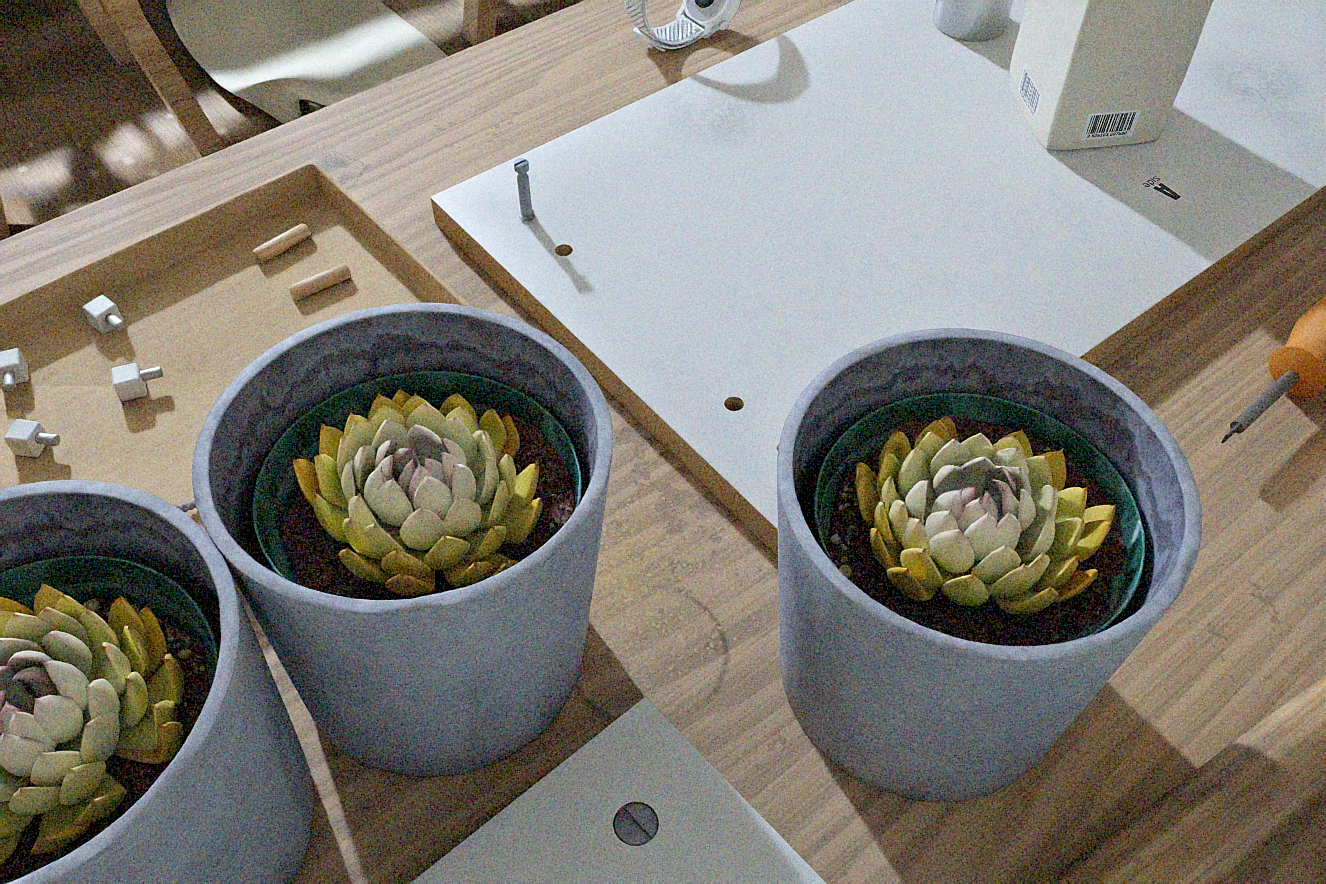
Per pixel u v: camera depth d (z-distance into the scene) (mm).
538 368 421
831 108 670
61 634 346
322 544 400
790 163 639
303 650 370
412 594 375
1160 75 616
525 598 359
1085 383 407
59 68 2039
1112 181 631
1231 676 467
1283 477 530
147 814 304
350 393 425
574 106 701
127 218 636
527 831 409
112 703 341
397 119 692
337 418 426
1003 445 406
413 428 393
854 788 438
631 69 724
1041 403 423
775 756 446
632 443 540
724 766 443
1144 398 559
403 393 420
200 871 345
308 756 445
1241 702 460
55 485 366
